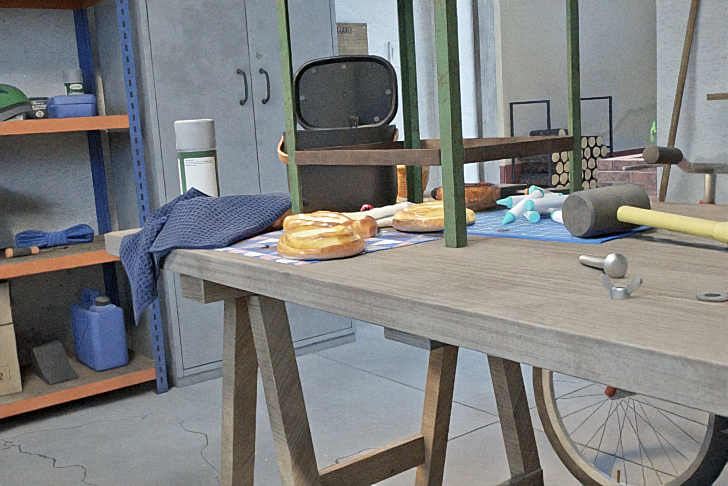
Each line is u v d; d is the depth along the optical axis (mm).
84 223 3101
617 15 7395
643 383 562
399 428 2440
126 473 2243
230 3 2921
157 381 2882
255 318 1199
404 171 1594
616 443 2236
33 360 2860
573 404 2545
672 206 1255
